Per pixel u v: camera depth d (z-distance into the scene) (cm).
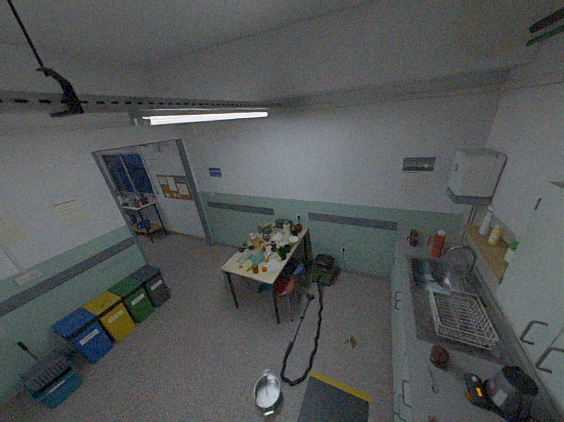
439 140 201.1
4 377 188.1
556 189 69.9
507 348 125.4
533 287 75.3
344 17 166.2
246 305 276.2
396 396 154.5
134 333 251.8
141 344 238.2
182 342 236.4
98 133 233.2
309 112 239.0
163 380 202.5
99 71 228.8
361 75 178.1
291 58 194.3
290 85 204.9
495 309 147.4
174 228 463.3
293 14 166.2
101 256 245.4
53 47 187.4
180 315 270.3
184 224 440.5
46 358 203.4
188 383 198.3
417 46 156.4
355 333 229.5
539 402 102.3
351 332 230.9
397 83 191.5
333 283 299.1
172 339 240.7
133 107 86.4
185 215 425.0
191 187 364.2
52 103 65.3
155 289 277.0
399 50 161.4
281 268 231.4
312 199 287.1
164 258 390.8
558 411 95.5
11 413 188.1
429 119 197.3
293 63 195.4
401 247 223.5
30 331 200.1
